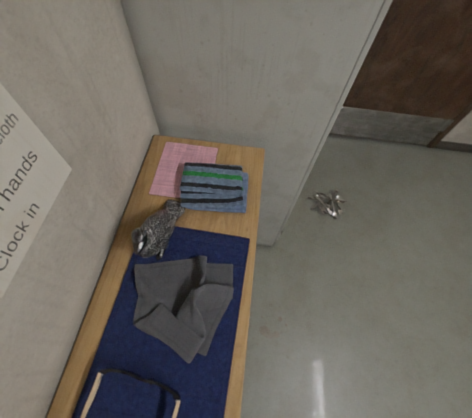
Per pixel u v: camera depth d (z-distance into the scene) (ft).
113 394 1.534
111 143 1.824
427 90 5.344
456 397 4.066
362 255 5.133
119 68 1.803
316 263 5.008
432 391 4.089
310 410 3.897
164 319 1.688
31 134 1.149
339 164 6.227
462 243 5.368
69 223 1.486
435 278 4.979
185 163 2.282
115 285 1.846
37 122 1.177
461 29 4.356
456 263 5.149
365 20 1.640
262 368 4.127
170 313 1.699
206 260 1.854
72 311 1.622
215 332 1.719
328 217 5.511
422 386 4.115
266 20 1.707
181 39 1.878
